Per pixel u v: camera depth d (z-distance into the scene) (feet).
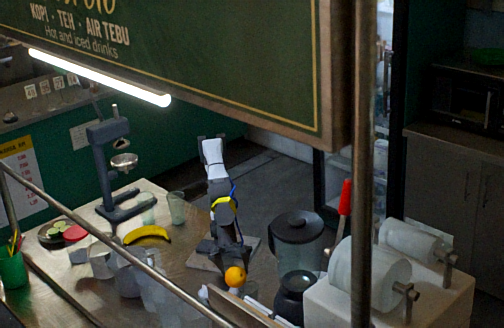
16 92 12.925
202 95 3.406
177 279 6.789
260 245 7.262
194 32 3.253
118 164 8.083
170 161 14.361
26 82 13.480
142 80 3.829
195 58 3.330
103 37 3.993
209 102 3.384
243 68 3.061
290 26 2.719
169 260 7.118
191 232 7.614
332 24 2.549
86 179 12.872
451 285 4.547
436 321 4.299
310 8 2.595
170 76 3.575
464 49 10.330
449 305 4.392
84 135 12.536
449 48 10.527
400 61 9.555
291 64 2.800
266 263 6.938
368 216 2.968
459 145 9.238
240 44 3.012
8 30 5.141
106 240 5.534
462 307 4.579
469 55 10.029
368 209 2.949
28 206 12.099
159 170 14.203
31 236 7.786
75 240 7.030
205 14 3.130
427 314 4.289
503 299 9.700
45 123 11.854
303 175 14.560
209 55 3.228
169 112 13.926
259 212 13.212
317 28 2.606
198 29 3.218
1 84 17.075
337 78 2.675
